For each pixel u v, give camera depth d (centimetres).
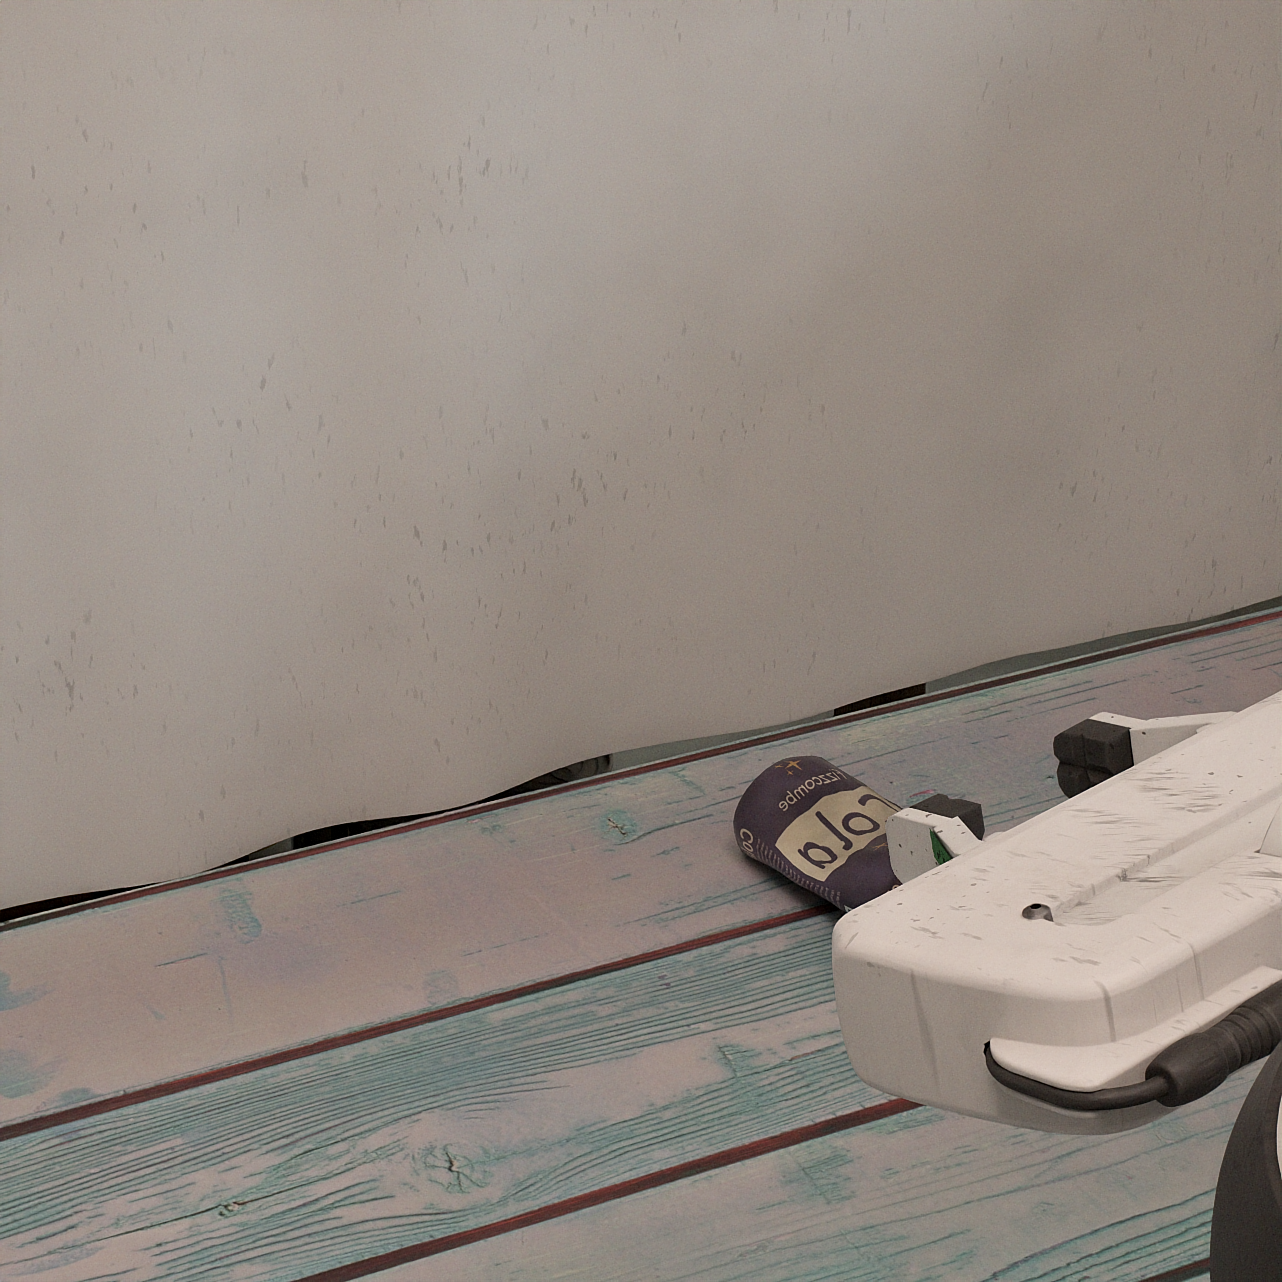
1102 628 172.2
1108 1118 63.3
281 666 149.5
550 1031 142.9
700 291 149.5
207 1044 141.3
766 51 144.4
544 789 158.8
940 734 164.1
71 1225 131.2
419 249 141.0
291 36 134.0
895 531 162.1
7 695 143.4
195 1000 143.9
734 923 150.0
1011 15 149.7
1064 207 157.0
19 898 149.2
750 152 146.7
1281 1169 49.1
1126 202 158.3
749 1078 140.6
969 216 154.4
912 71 148.7
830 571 161.0
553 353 147.8
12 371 135.4
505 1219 132.4
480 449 147.7
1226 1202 50.8
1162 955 63.1
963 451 161.6
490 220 142.1
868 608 163.7
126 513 140.8
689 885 152.4
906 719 165.2
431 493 147.6
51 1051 140.5
